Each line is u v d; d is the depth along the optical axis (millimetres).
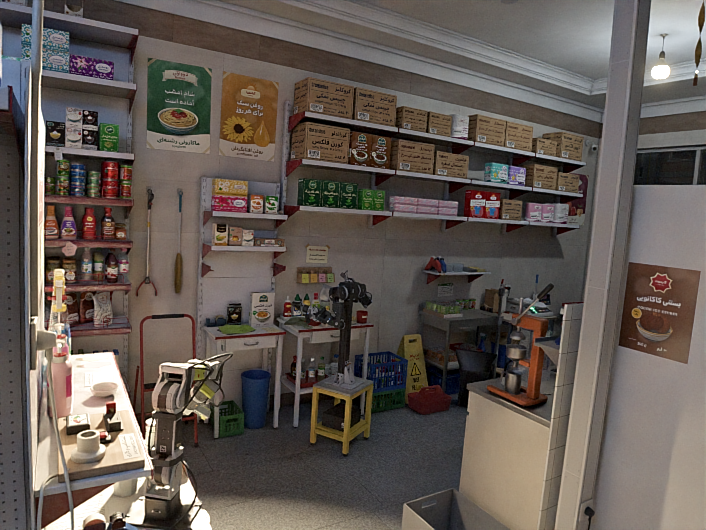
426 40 4284
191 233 3776
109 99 3320
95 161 3324
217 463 3320
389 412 4387
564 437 2242
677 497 1851
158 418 1311
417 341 4780
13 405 1128
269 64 3924
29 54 2773
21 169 1084
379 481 3232
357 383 3691
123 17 3347
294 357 4162
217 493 2969
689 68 4599
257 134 3944
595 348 1999
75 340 3394
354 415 3709
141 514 1309
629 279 2027
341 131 3956
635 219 2006
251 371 4023
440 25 4194
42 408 1169
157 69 3502
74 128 2940
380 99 4093
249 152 3929
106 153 3034
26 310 794
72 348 3390
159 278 3694
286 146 4023
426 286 5052
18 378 1128
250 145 3926
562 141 5353
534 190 5191
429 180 4706
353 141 4016
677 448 1856
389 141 4196
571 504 2083
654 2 3427
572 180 5536
